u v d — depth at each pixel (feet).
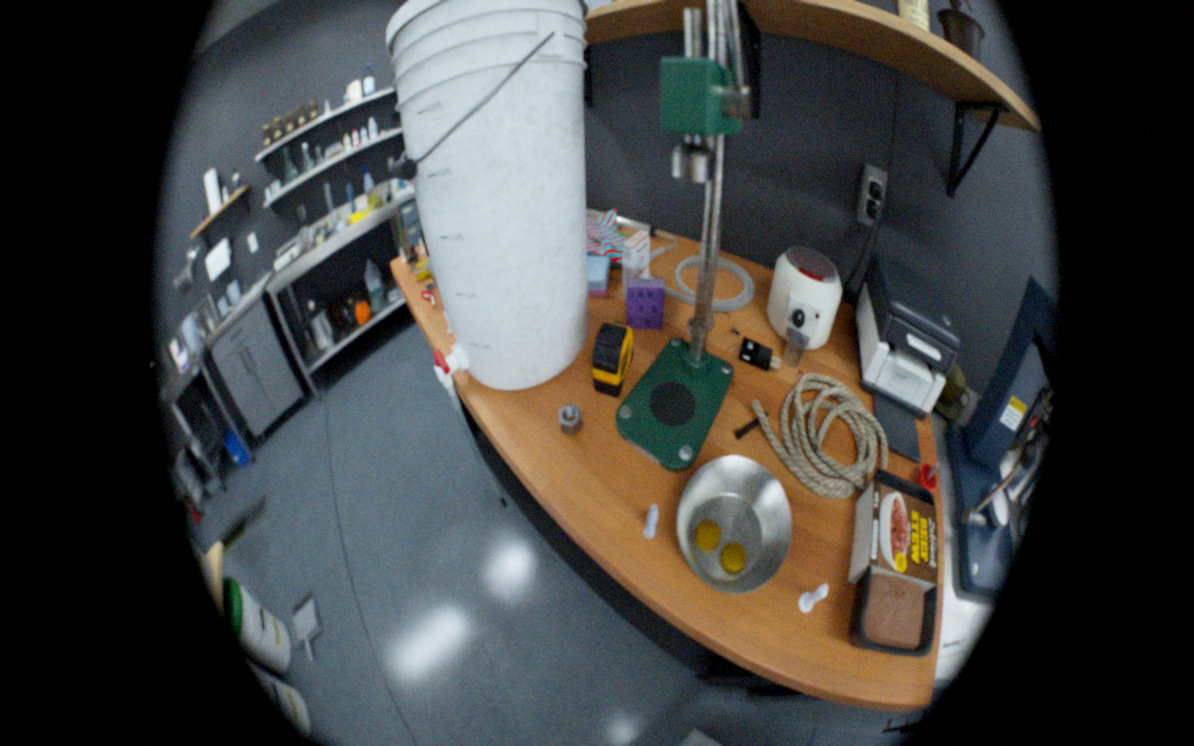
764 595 0.615
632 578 0.747
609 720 1.553
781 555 0.620
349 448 3.900
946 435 0.766
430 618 2.194
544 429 1.221
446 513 3.432
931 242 1.077
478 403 1.325
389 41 0.683
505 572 2.911
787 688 0.936
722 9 0.708
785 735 0.902
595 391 1.382
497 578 2.831
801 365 1.366
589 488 1.010
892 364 0.951
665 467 1.040
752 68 1.710
